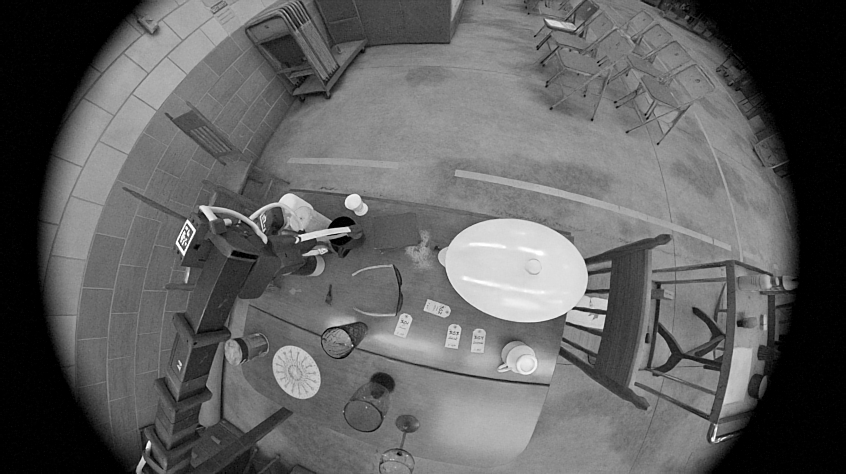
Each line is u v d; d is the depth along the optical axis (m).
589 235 1.206
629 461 0.723
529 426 0.404
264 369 0.518
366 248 0.572
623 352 0.283
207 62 0.862
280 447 1.049
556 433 0.912
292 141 1.714
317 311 0.545
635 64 1.037
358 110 1.702
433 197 1.391
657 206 1.174
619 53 0.799
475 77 1.674
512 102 1.545
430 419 0.442
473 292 0.381
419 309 0.518
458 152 1.460
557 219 1.259
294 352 0.521
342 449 1.028
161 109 0.726
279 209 0.313
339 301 0.545
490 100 1.571
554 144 1.399
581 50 1.121
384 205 0.598
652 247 0.281
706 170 1.162
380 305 0.531
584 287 0.361
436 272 0.536
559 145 1.393
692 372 0.809
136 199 0.751
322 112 1.767
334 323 0.531
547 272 0.351
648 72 1.003
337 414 0.467
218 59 0.926
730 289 0.319
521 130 1.459
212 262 0.136
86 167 0.415
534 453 0.892
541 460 0.867
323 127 1.701
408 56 1.886
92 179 0.462
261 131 1.644
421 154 1.489
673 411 0.762
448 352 0.483
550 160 1.369
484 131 1.487
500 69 1.685
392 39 1.925
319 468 0.988
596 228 1.210
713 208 1.071
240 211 0.557
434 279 0.532
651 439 0.738
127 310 0.729
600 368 0.331
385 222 0.541
